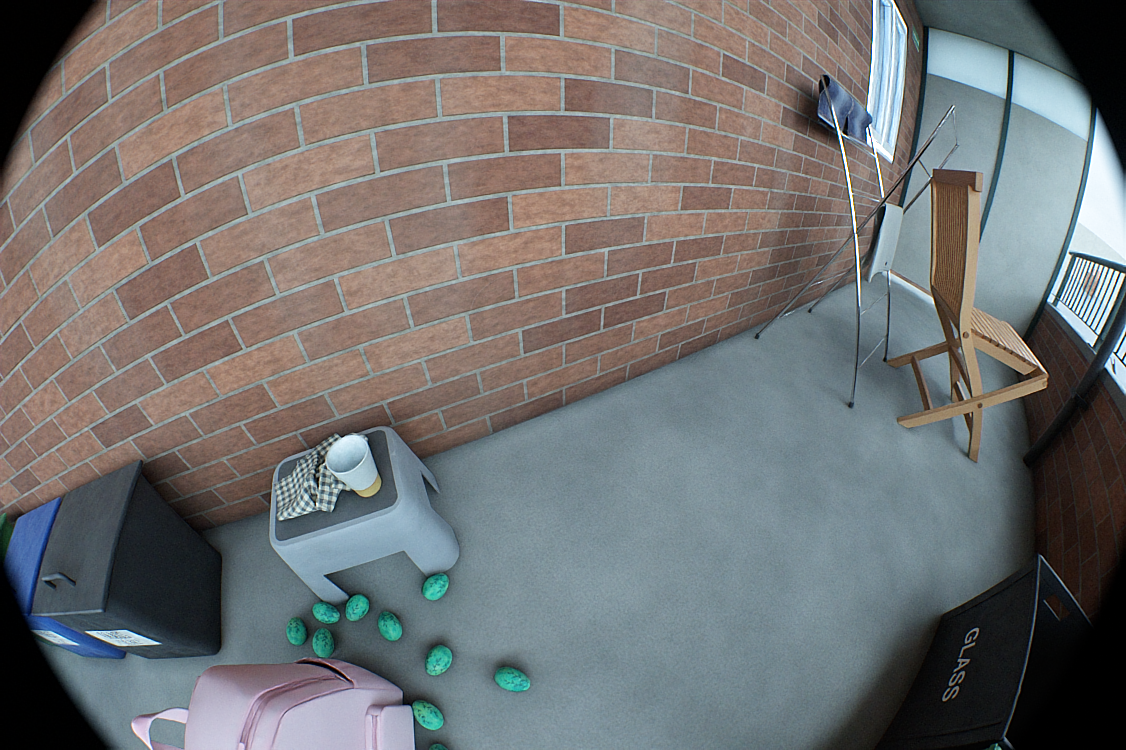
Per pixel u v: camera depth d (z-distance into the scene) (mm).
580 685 428
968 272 514
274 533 415
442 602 546
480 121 466
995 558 358
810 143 869
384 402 680
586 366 934
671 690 406
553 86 477
